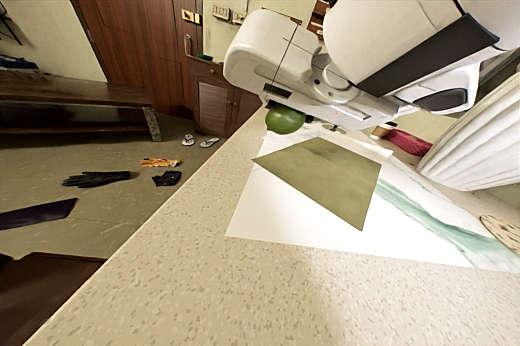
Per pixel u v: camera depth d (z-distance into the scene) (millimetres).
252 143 318
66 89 895
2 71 896
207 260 117
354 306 115
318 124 623
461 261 177
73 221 623
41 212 617
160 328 84
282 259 131
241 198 179
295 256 136
